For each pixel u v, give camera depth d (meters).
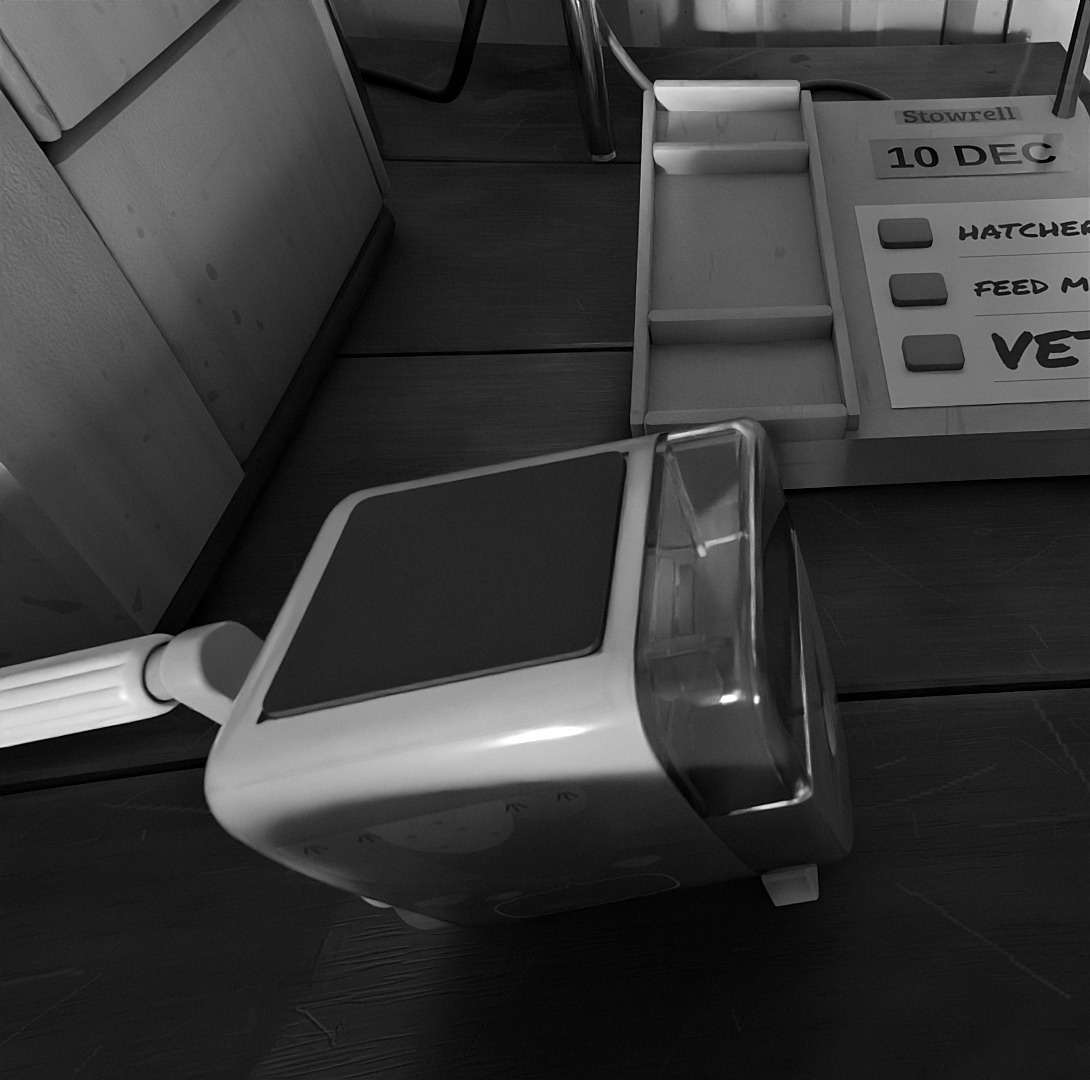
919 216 0.320
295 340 0.275
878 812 0.199
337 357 0.314
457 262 0.357
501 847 0.134
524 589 0.129
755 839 0.146
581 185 0.407
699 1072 0.166
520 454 0.278
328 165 0.305
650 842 0.141
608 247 0.370
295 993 0.176
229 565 0.246
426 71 0.490
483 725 0.118
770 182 0.329
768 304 0.289
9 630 0.199
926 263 0.304
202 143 0.238
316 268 0.291
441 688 0.121
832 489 0.270
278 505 0.261
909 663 0.226
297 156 0.285
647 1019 0.171
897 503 0.267
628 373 0.309
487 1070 0.167
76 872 0.192
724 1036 0.170
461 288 0.344
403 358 0.312
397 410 0.292
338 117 0.316
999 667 0.226
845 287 0.295
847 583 0.244
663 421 0.244
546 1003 0.173
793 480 0.264
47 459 0.184
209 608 0.236
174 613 0.219
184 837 0.196
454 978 0.176
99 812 0.200
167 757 0.208
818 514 0.263
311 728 0.121
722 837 0.143
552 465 0.147
